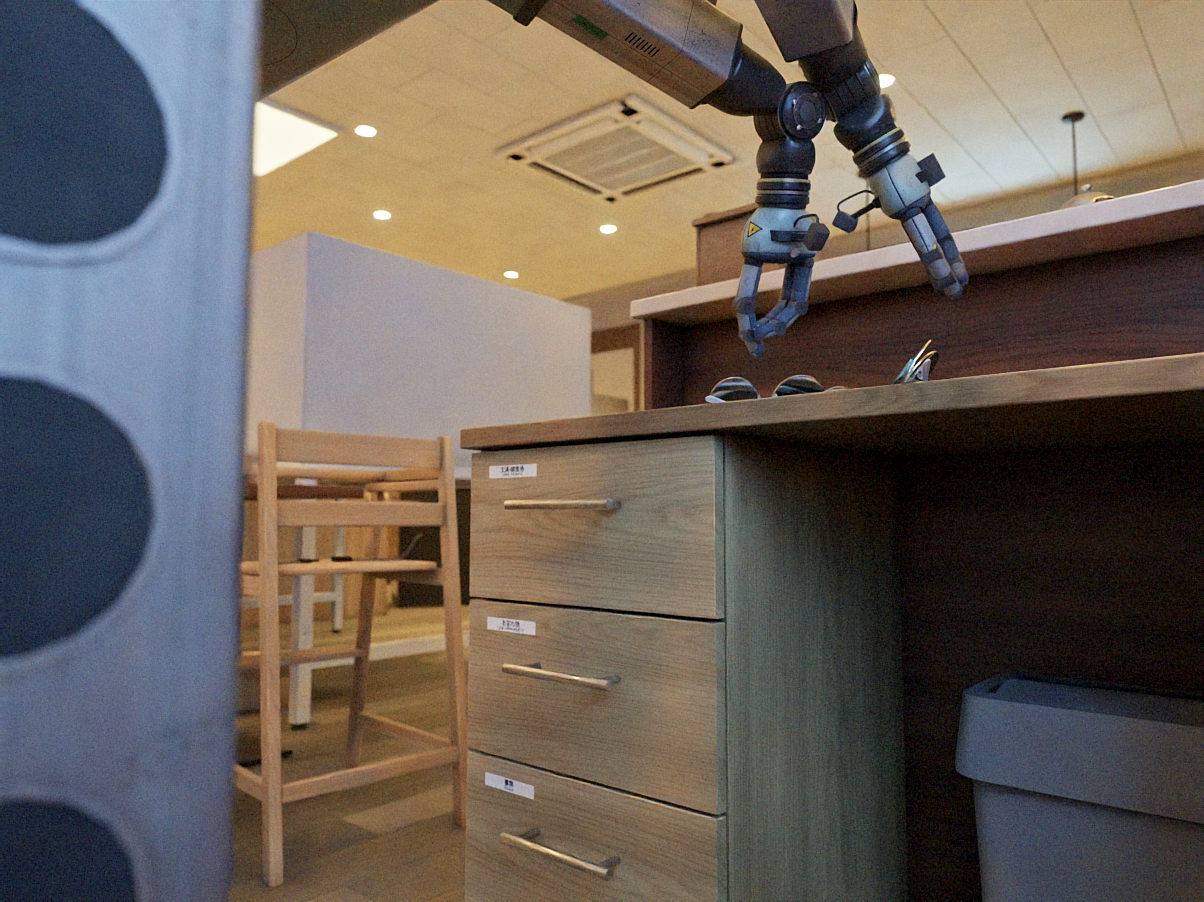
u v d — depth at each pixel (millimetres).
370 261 2770
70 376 203
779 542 987
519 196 5140
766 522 967
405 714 2728
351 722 2084
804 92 884
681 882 889
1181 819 809
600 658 980
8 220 194
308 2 610
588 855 974
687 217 5494
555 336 3418
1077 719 879
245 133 242
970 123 4179
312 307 2603
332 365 2645
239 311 238
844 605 1111
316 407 2596
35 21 200
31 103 199
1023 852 913
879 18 3303
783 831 962
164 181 222
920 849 1216
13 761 190
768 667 954
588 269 6649
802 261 949
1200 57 3578
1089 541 1100
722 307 1405
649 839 919
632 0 784
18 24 197
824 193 5084
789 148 895
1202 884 810
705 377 1510
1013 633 1153
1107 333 1101
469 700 1124
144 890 210
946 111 4057
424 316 2925
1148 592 1055
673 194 5104
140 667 213
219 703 228
